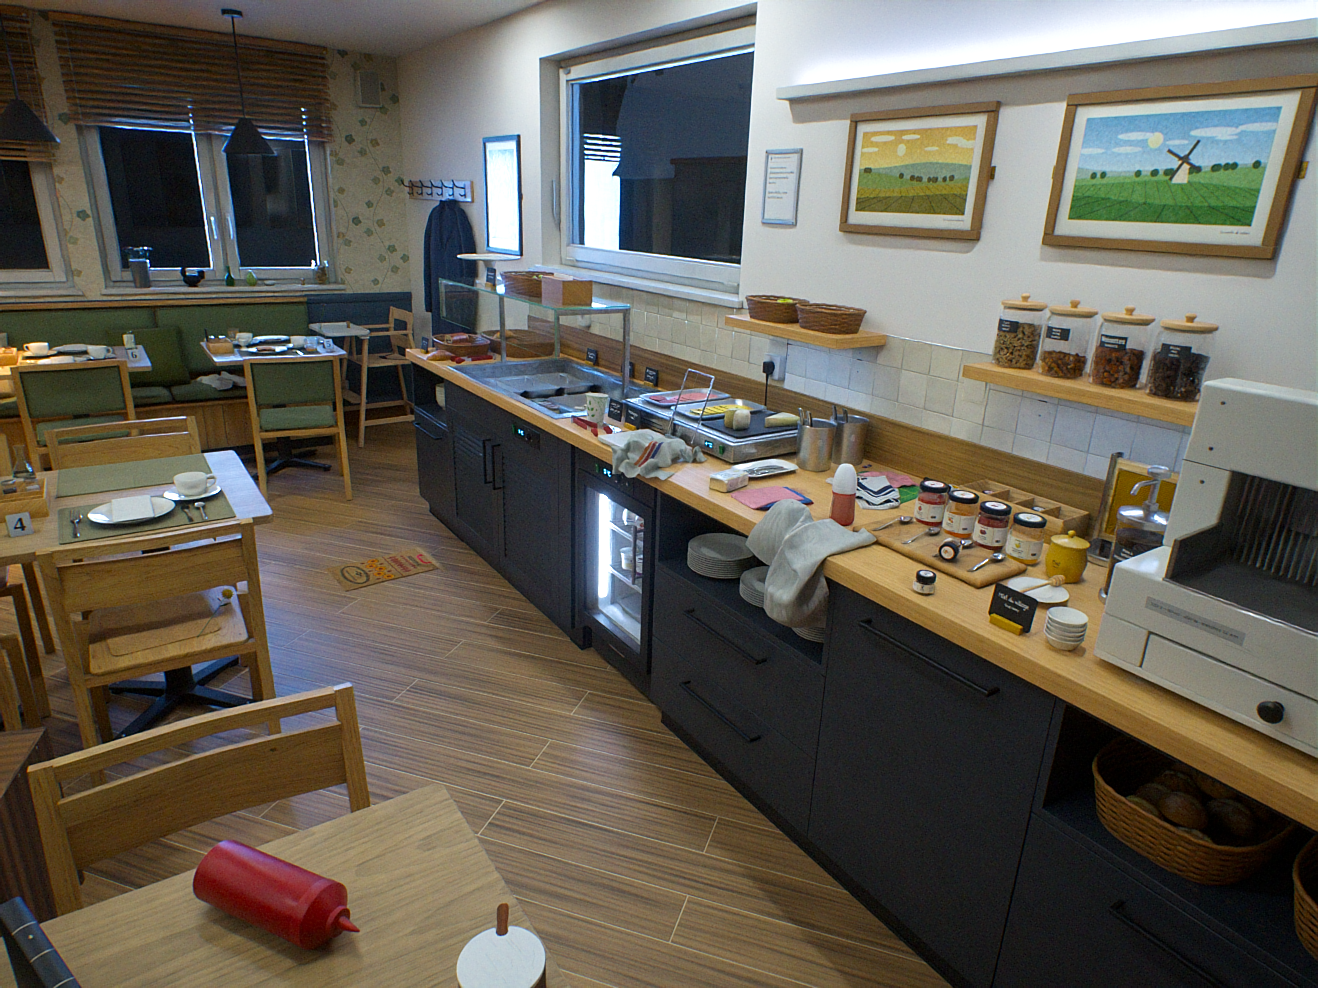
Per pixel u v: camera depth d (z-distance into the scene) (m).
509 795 2.423
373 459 5.429
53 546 2.154
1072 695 1.437
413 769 2.517
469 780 2.479
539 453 3.144
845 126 2.538
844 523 2.080
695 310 3.305
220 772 1.365
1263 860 1.390
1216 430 1.406
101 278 5.095
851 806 1.992
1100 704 1.397
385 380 6.259
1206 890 1.375
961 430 2.359
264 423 4.460
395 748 2.609
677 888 2.117
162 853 2.163
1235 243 1.723
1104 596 1.719
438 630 3.327
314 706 1.425
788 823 2.296
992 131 2.122
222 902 1.051
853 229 2.550
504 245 4.671
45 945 0.872
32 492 2.391
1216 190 1.736
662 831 2.307
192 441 3.113
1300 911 1.282
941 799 1.752
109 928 1.057
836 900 2.100
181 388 5.151
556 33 3.861
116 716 2.711
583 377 3.972
